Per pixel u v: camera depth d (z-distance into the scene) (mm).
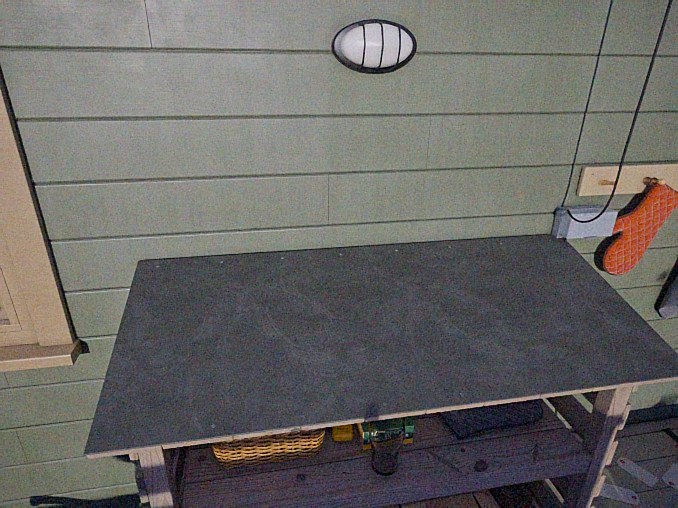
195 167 1053
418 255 1187
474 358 918
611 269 1337
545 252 1229
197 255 1142
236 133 1039
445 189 1195
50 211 1033
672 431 1712
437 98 1092
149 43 933
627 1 1081
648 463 1573
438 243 1236
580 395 1631
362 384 852
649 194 1263
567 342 967
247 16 946
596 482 1146
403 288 1079
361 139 1099
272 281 1073
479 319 1008
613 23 1097
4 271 1069
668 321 1559
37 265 1057
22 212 1003
